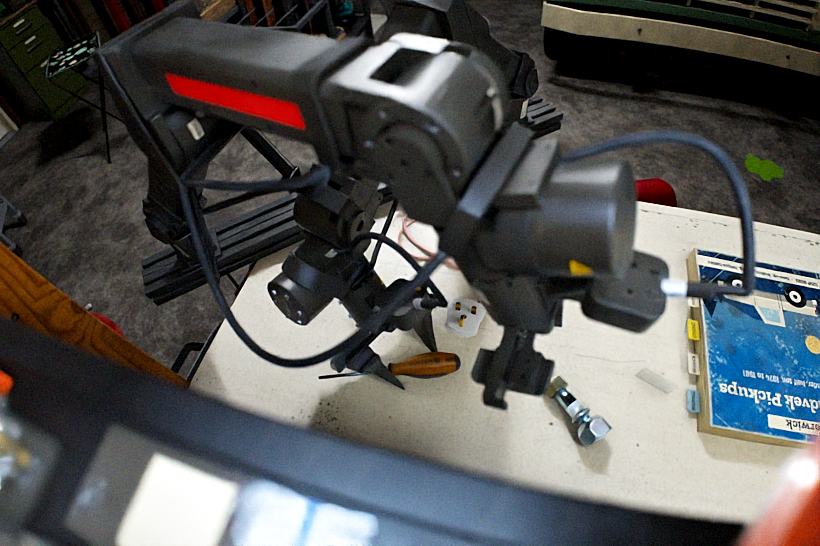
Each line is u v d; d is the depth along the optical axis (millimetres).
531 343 291
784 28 1629
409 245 669
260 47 229
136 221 2111
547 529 99
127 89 266
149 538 110
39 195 2392
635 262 244
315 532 109
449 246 213
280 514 112
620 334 541
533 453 468
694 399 471
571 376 517
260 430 122
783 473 405
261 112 240
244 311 628
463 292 608
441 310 594
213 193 2165
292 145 2331
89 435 131
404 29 385
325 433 121
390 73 210
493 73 200
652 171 1931
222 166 2294
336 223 393
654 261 242
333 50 212
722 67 2447
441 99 179
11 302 309
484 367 314
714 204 1772
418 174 196
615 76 2445
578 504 101
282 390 547
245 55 225
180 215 507
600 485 437
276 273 665
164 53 243
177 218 494
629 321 236
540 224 199
